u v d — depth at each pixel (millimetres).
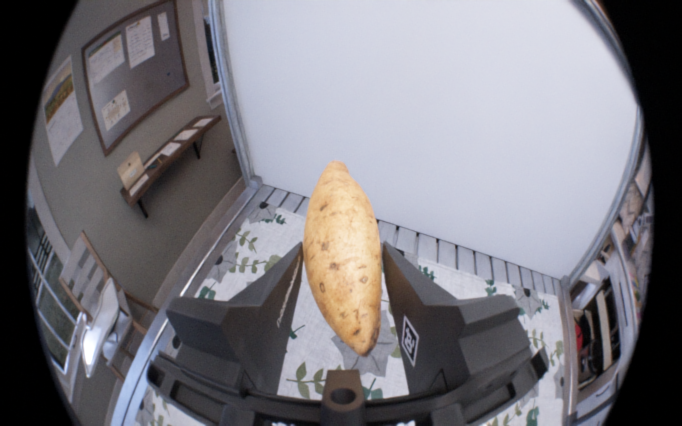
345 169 152
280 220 522
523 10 129
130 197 692
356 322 100
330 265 111
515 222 341
